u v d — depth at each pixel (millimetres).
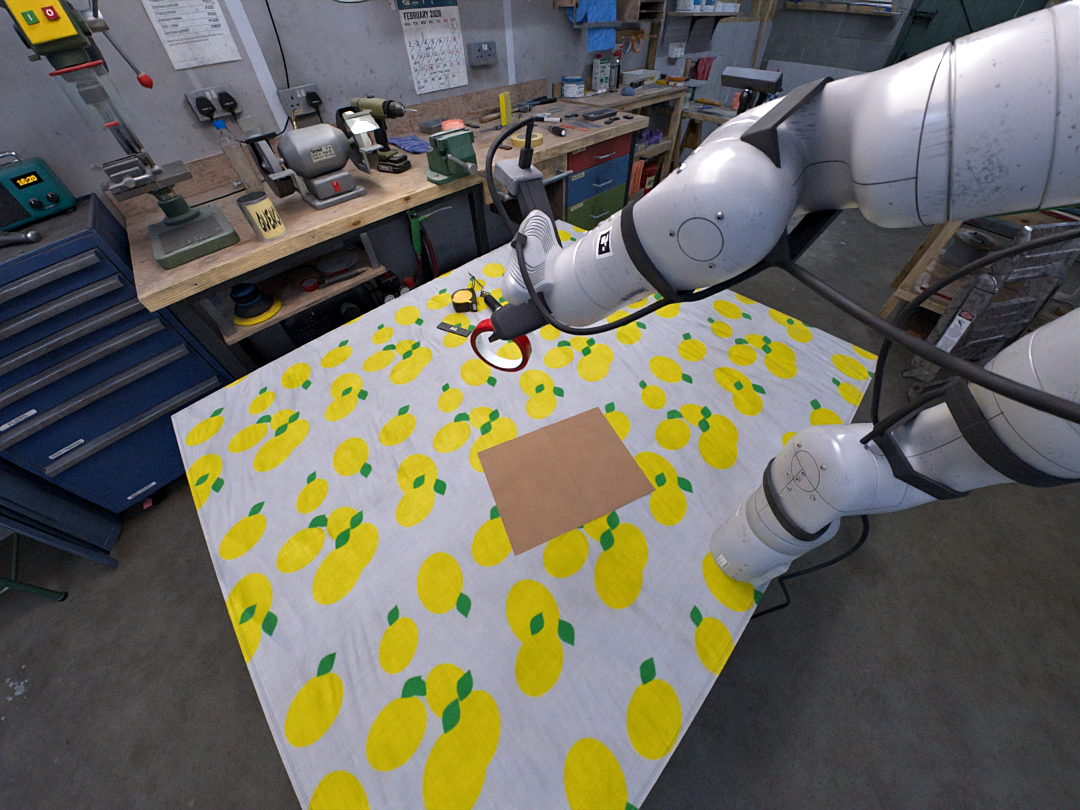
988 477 243
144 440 1179
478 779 404
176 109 1080
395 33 1389
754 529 447
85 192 1027
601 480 658
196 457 713
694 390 794
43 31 537
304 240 960
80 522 1148
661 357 865
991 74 102
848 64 2921
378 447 719
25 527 947
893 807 786
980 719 878
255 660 484
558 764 411
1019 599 1062
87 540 1161
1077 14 87
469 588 545
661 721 435
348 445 724
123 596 1154
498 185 1334
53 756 858
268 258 921
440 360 880
